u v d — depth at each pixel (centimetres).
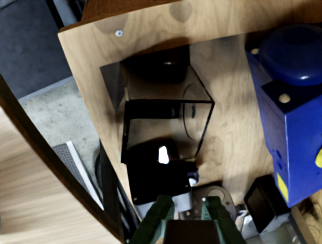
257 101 34.6
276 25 27.9
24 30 84.4
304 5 26.7
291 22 28.0
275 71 22.7
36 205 37.8
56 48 92.3
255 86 32.2
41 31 86.6
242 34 28.0
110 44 25.8
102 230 45.8
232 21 26.7
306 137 23.1
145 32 25.8
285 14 27.1
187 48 27.8
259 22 27.3
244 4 25.7
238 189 48.0
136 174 31.9
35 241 45.2
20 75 95.1
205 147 38.3
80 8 95.5
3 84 27.9
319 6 27.0
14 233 42.3
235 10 26.0
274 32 25.1
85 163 167.8
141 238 19.2
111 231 48.0
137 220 196.7
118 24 24.6
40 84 99.9
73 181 40.4
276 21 27.6
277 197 43.2
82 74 27.2
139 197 29.2
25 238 44.0
